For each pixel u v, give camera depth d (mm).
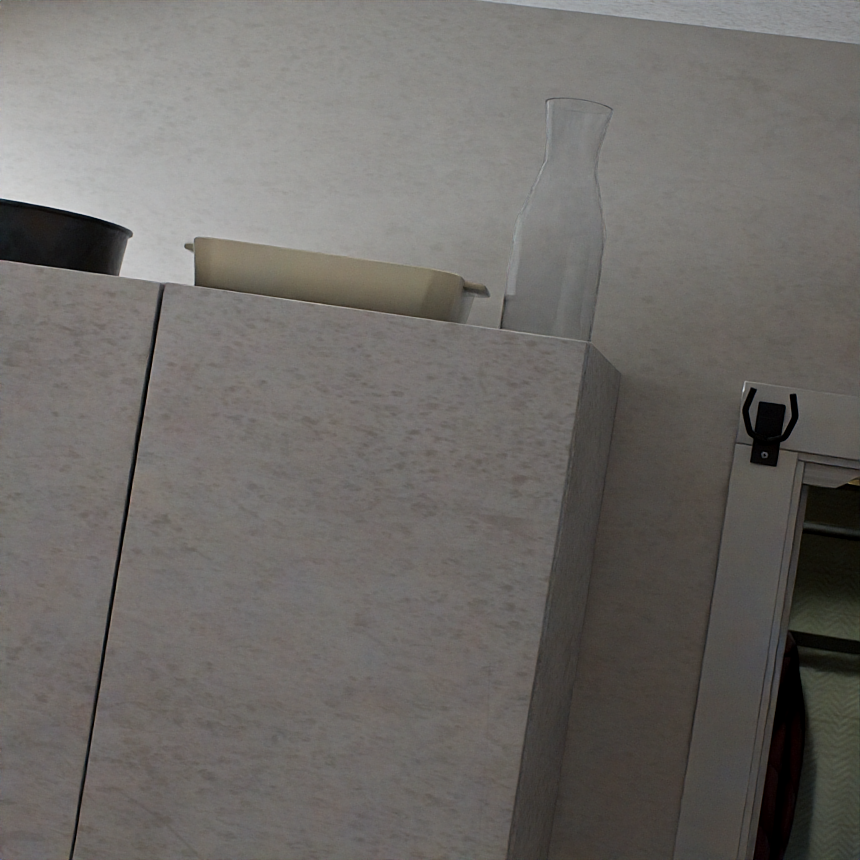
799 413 2294
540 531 1984
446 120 2384
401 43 2398
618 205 2347
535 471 1988
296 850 2003
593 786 2314
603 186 2351
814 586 3688
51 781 2046
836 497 3691
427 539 2001
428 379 2010
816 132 2317
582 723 2320
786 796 3572
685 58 2345
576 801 2316
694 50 2344
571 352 1989
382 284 2144
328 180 2402
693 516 2314
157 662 2036
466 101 2382
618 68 2356
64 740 2046
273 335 2037
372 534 2009
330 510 2017
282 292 2158
